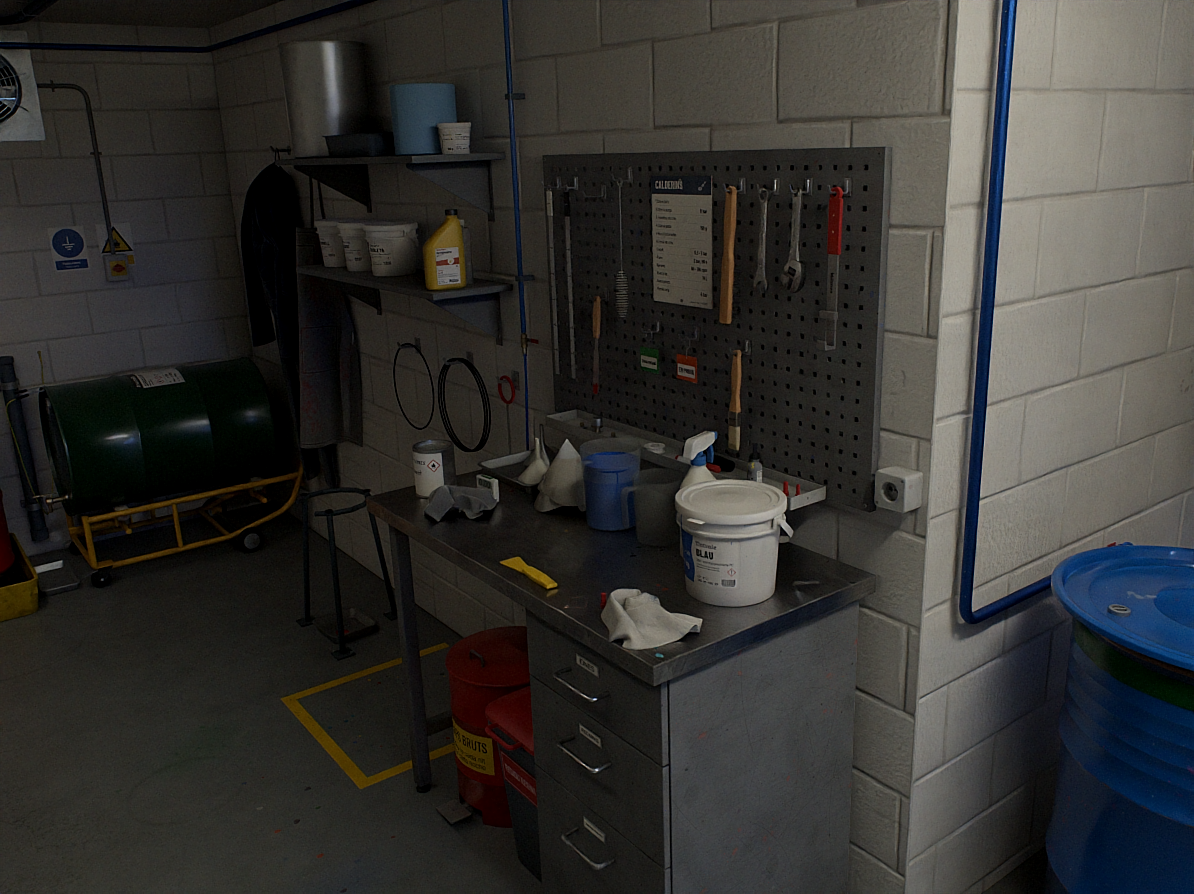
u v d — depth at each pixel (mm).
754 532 1934
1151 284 2343
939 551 2050
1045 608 2364
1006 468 2136
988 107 1845
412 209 3503
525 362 3023
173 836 2788
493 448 3374
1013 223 1966
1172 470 2614
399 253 3342
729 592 1975
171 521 5178
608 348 2746
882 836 2277
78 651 3864
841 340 2061
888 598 2126
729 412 2303
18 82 4436
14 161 4450
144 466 4402
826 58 1982
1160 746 1814
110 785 3026
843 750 2204
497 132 2976
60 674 3695
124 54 4616
